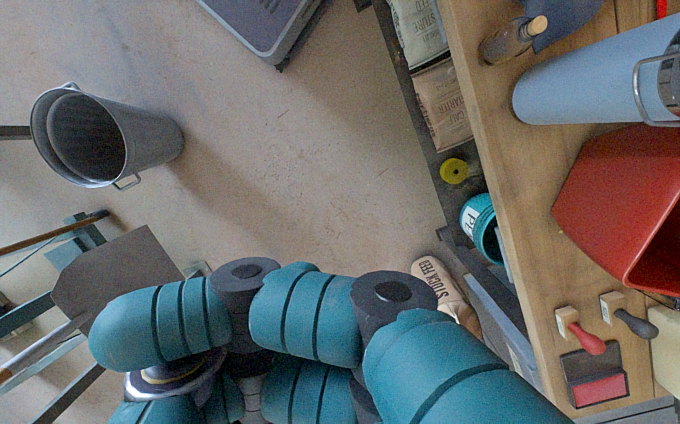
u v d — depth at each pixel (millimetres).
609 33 349
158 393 85
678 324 437
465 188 1104
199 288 87
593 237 326
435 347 59
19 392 1889
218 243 1462
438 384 52
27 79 1217
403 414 54
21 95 1240
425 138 1044
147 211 1412
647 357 520
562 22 331
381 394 62
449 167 1029
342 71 1171
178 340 80
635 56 205
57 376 1827
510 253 475
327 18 1108
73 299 866
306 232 1426
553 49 357
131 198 1391
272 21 878
